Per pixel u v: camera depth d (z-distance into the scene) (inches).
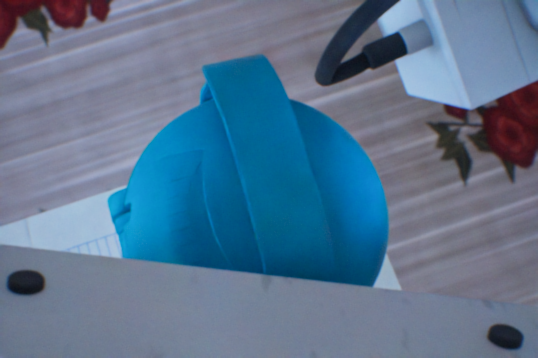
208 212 7.95
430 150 22.54
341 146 8.45
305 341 5.57
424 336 5.85
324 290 6.26
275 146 7.07
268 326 5.68
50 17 24.39
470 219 21.79
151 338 5.35
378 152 22.58
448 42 12.74
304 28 24.05
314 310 5.97
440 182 22.20
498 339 5.85
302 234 7.01
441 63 13.28
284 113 7.21
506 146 22.49
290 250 7.01
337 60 11.89
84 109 23.38
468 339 5.90
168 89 23.51
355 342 5.65
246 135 7.09
